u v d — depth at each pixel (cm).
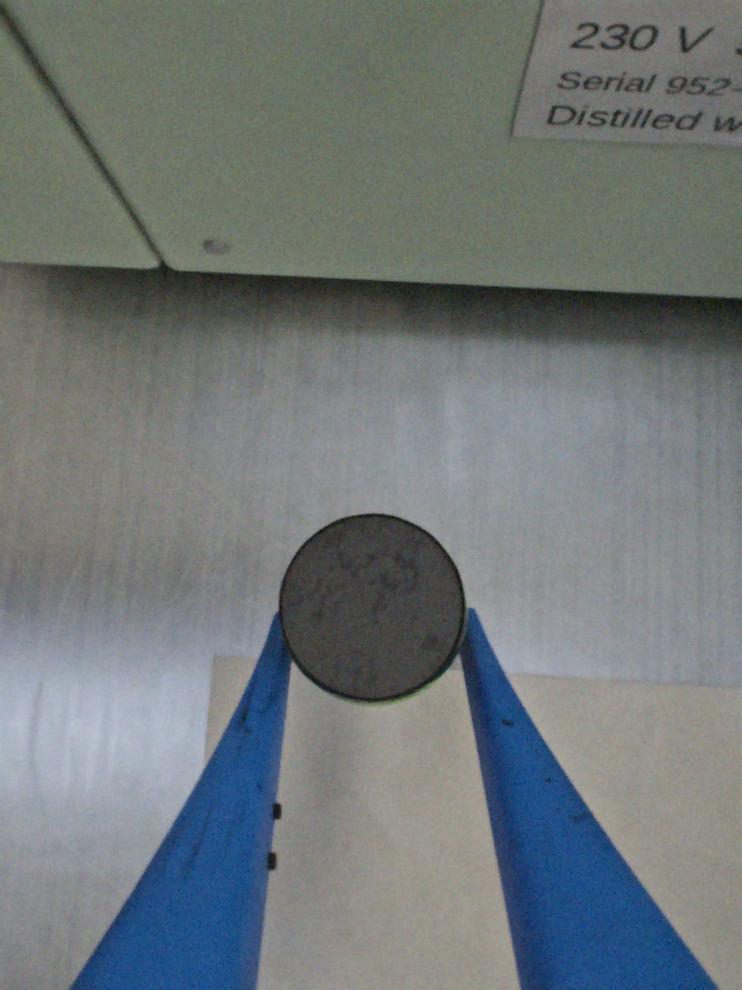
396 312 24.1
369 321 24.0
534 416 23.5
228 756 12.8
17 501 23.3
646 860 21.4
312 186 17.1
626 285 21.1
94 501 23.3
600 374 23.7
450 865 21.5
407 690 12.5
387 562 12.9
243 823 11.6
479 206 17.5
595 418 23.4
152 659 22.5
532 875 10.8
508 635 22.5
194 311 24.2
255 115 14.8
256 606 22.7
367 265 20.8
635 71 12.9
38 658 22.6
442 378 23.7
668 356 23.7
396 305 24.1
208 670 22.5
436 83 13.6
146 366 23.9
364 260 20.5
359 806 21.7
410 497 23.2
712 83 13.1
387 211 18.0
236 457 23.4
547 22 12.0
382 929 21.2
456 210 17.8
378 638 12.7
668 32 12.1
